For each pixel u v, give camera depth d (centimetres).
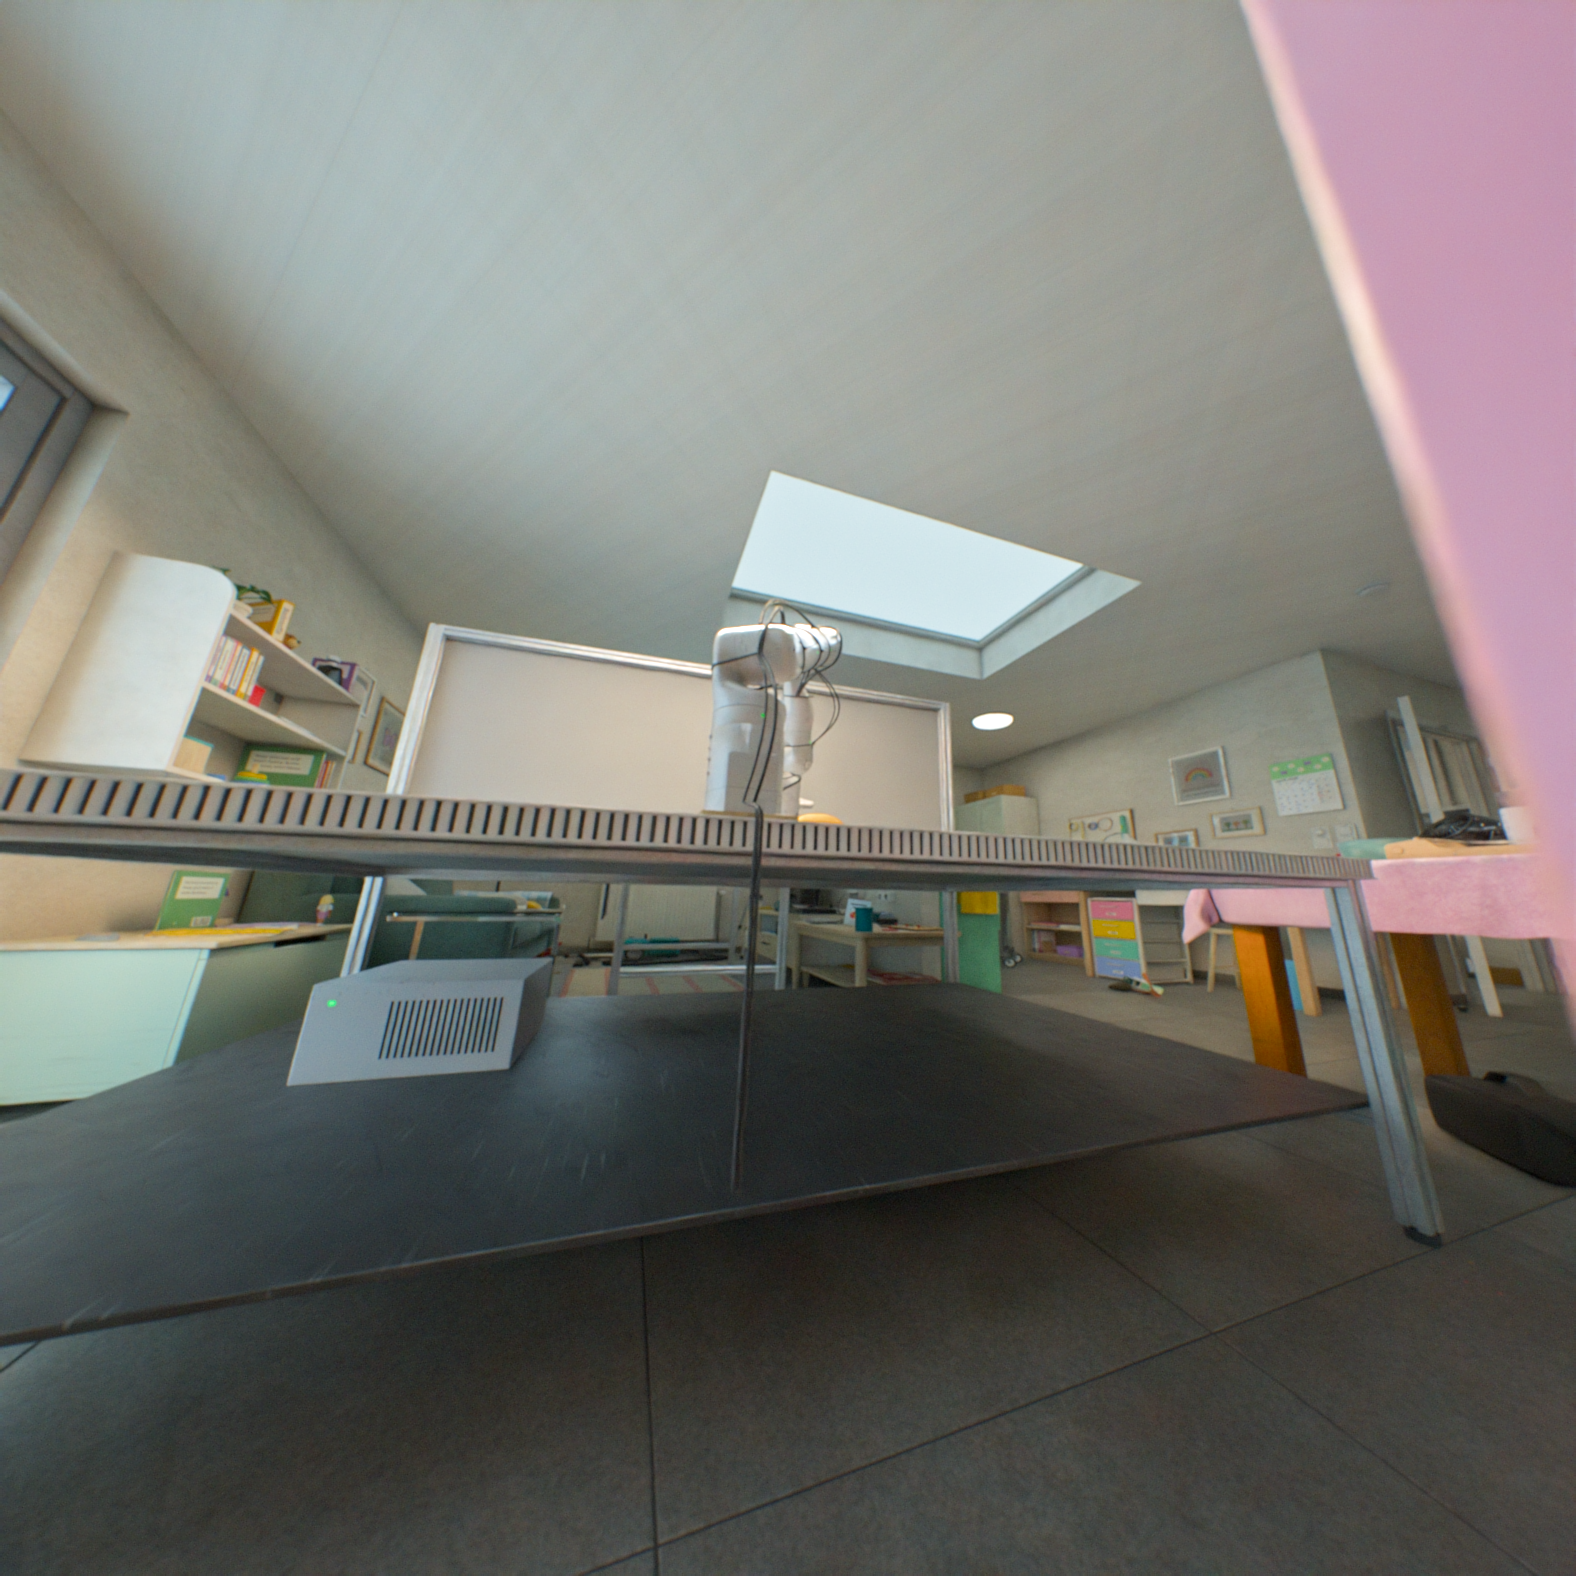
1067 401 154.7
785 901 244.9
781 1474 43.4
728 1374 52.4
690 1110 73.4
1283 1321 60.4
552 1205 50.5
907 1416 48.5
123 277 124.7
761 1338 56.8
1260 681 326.9
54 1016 109.3
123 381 127.6
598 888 420.7
